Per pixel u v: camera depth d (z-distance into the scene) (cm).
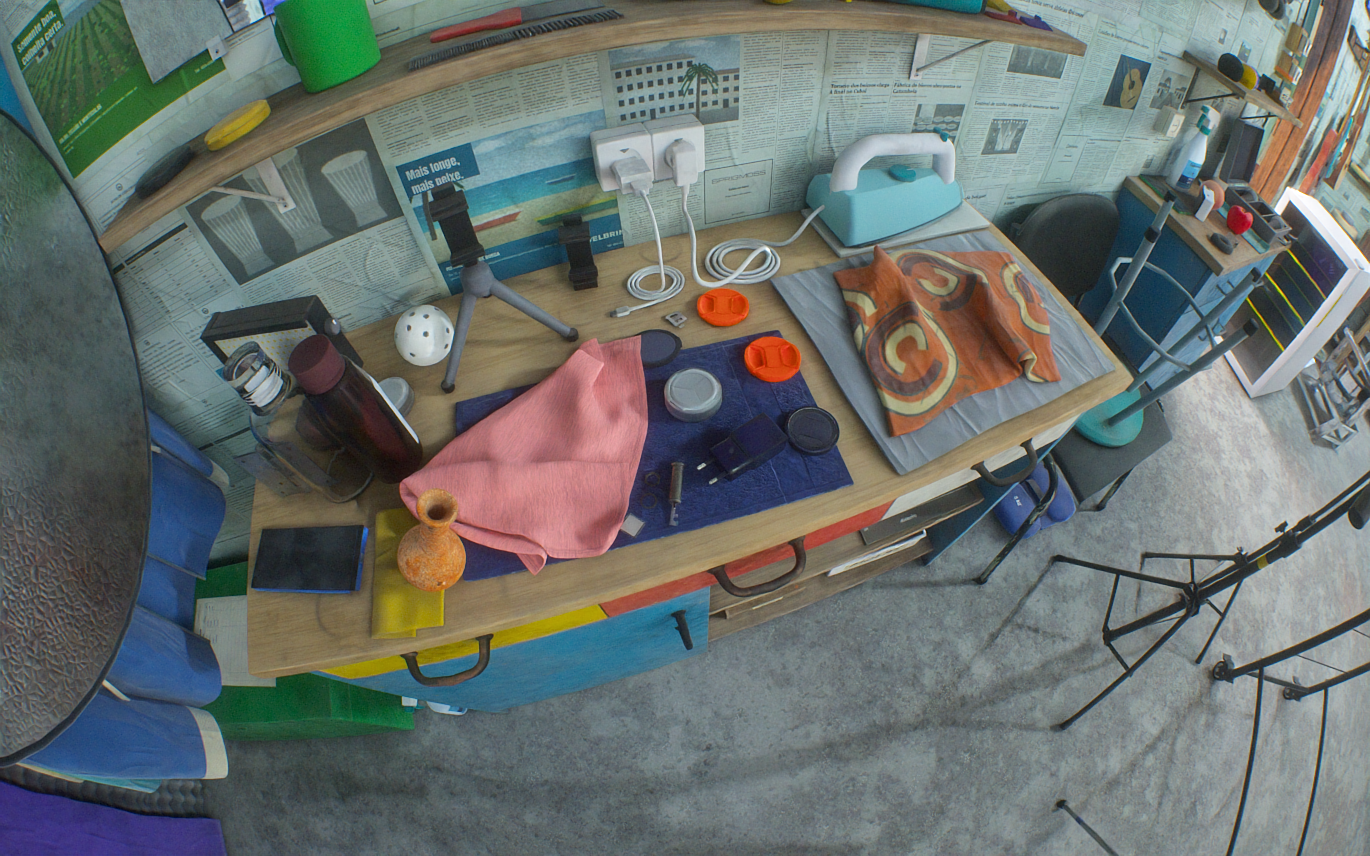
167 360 53.1
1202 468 130.6
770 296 64.6
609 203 65.0
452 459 50.6
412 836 85.8
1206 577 108.8
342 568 44.4
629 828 90.4
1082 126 75.0
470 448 50.7
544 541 45.2
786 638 114.6
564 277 68.0
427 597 43.6
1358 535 99.0
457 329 54.6
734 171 66.7
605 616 57.8
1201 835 63.6
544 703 106.9
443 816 89.7
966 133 71.2
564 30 33.3
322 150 44.6
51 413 25.3
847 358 57.6
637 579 45.0
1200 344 122.3
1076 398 54.3
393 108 44.7
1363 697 59.1
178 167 28.4
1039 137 75.4
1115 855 52.6
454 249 50.3
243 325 40.9
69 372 28.4
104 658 24.7
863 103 62.7
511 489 47.6
